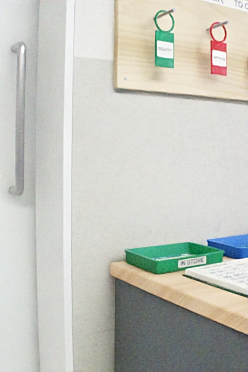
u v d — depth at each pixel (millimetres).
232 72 1143
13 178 1078
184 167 1108
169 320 854
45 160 1030
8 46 1044
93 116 979
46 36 1015
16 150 1023
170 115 1077
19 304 1107
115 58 984
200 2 1078
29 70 1076
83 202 983
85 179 981
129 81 997
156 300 888
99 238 1008
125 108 1016
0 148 1057
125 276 959
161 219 1086
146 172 1055
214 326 751
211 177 1152
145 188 1057
